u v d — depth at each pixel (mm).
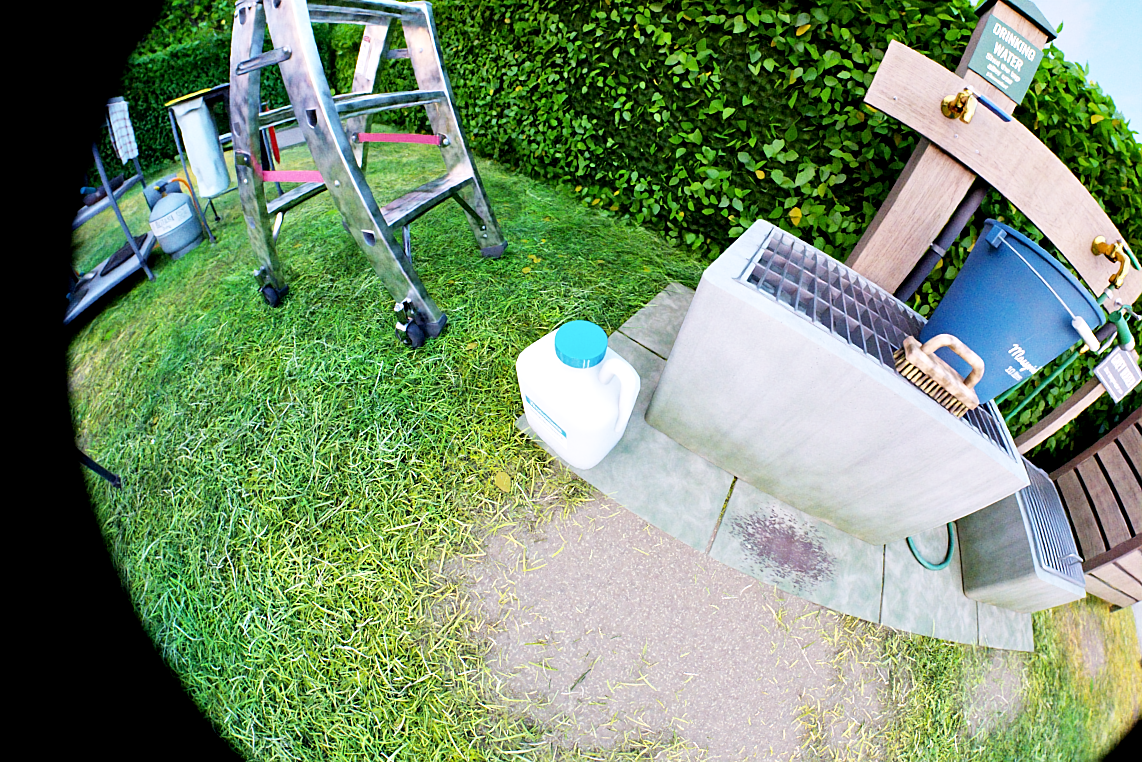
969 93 292
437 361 528
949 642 310
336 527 247
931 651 304
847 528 508
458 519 359
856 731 193
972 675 227
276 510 191
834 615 381
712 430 520
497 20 932
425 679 164
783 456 471
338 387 403
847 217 859
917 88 375
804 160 820
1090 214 259
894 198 546
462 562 309
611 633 309
